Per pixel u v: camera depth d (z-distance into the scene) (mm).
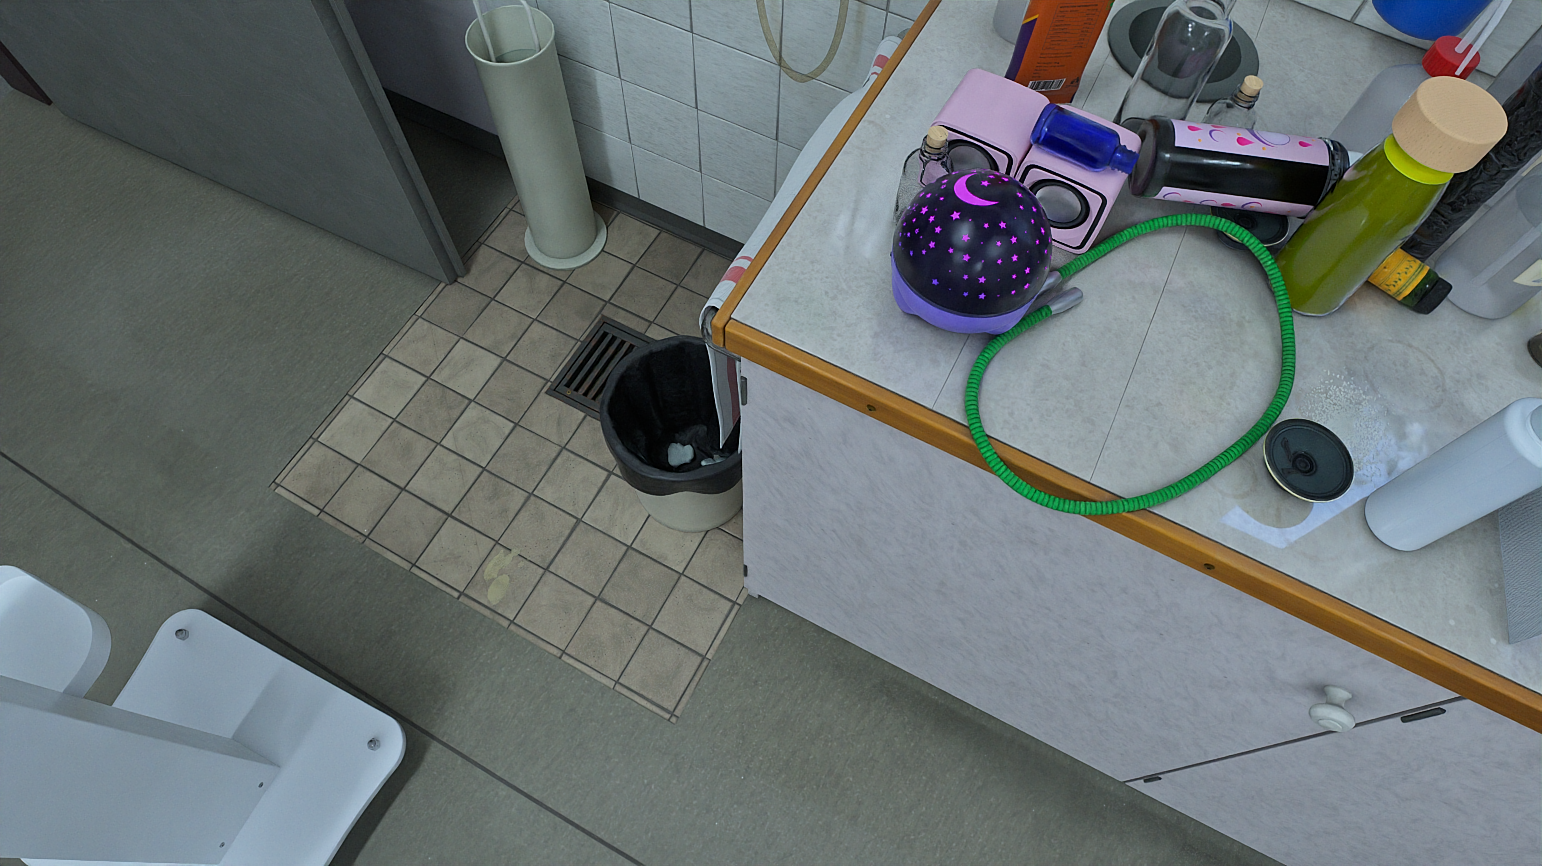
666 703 1386
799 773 1342
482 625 1436
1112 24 845
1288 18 865
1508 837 784
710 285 1751
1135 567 718
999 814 1318
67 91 1810
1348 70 833
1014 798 1329
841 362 670
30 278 1738
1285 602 608
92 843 935
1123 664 894
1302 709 778
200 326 1690
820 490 909
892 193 747
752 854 1289
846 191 747
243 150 1648
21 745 797
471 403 1623
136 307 1709
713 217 1697
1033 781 1340
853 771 1344
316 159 1538
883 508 868
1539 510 571
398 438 1587
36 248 1773
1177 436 646
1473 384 672
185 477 1545
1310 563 603
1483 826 791
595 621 1443
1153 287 708
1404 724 709
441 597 1456
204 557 1479
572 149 1548
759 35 1269
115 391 1622
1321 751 831
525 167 1528
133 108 1723
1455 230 675
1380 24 851
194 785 1073
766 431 855
